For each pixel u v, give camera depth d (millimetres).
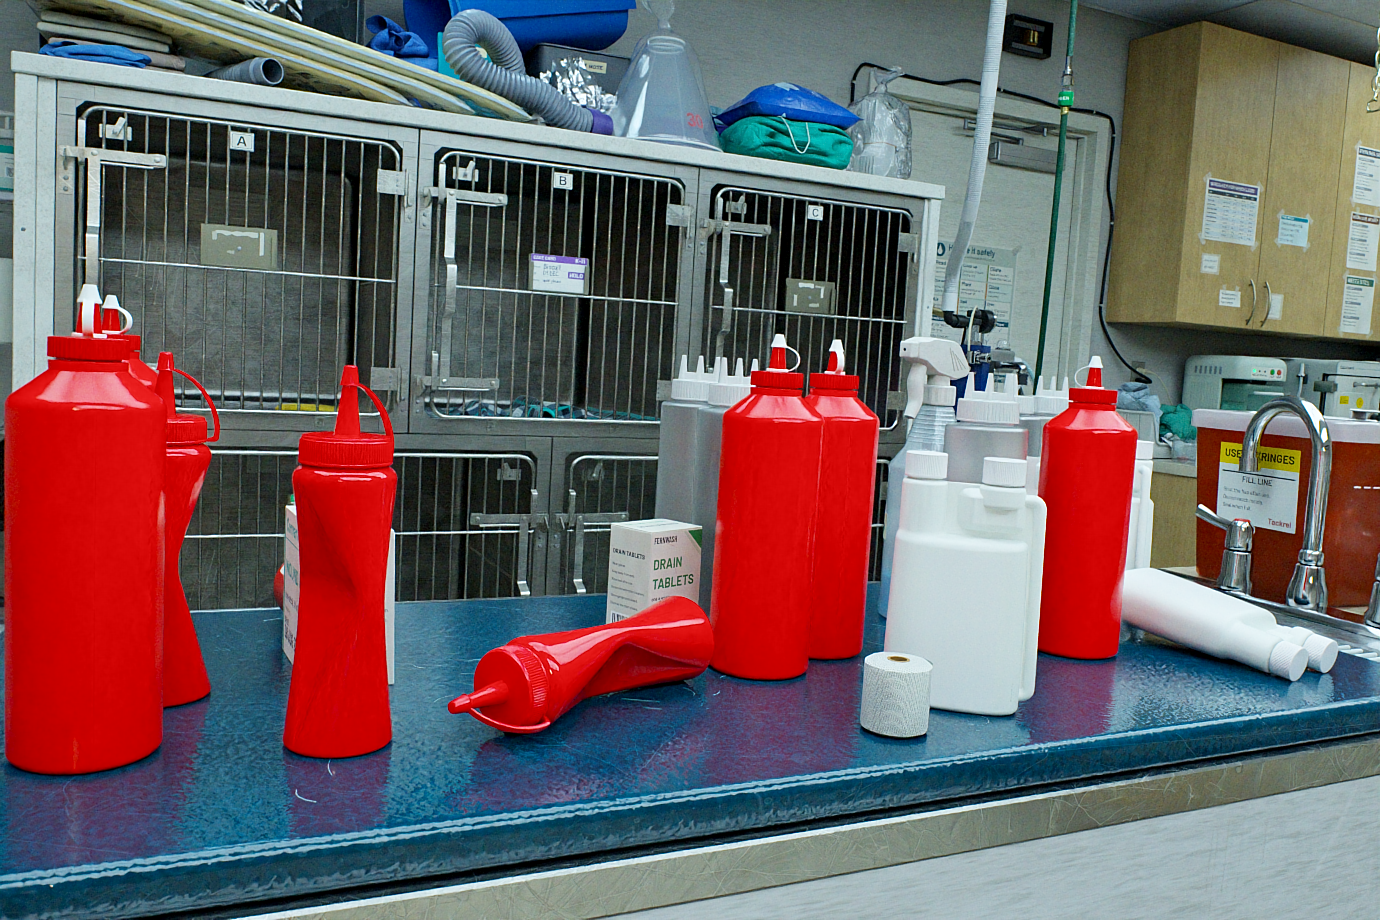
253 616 967
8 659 605
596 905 597
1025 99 3930
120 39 2081
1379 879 912
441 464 3065
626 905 605
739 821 650
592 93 2547
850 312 3089
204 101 2087
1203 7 3953
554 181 2378
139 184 2673
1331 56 4115
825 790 674
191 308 2752
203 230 2095
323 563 666
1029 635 811
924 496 815
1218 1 3880
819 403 928
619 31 3003
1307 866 868
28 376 2001
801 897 658
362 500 645
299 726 659
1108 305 4188
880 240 2964
